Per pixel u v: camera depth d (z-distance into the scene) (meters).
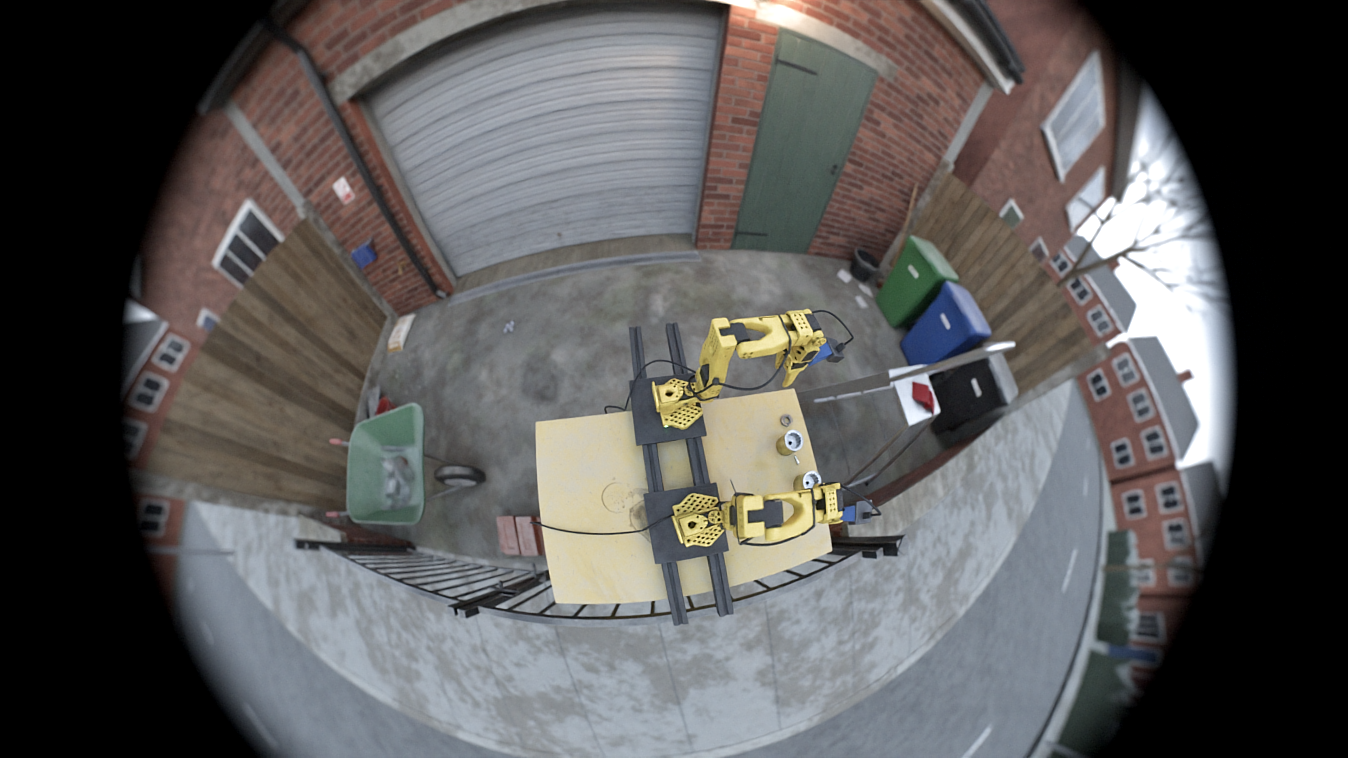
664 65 0.853
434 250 1.562
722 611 0.431
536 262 2.133
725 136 1.285
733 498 0.395
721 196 1.769
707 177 1.601
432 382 1.580
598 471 0.575
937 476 0.867
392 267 1.338
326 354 0.847
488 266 2.119
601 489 0.559
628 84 0.964
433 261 1.580
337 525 0.664
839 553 0.700
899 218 1.837
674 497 0.529
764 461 0.606
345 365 1.082
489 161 1.184
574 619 0.489
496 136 1.026
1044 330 0.643
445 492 1.077
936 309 1.454
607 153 1.474
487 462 1.400
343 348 1.050
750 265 2.229
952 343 1.340
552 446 0.588
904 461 1.554
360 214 0.751
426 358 1.663
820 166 1.470
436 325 1.808
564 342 1.784
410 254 1.293
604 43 0.632
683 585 0.480
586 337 1.809
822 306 2.100
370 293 1.328
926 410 0.859
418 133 0.659
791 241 2.243
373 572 0.374
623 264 2.238
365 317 1.314
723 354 0.403
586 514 0.532
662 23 0.548
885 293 2.037
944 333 1.413
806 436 0.636
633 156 1.541
